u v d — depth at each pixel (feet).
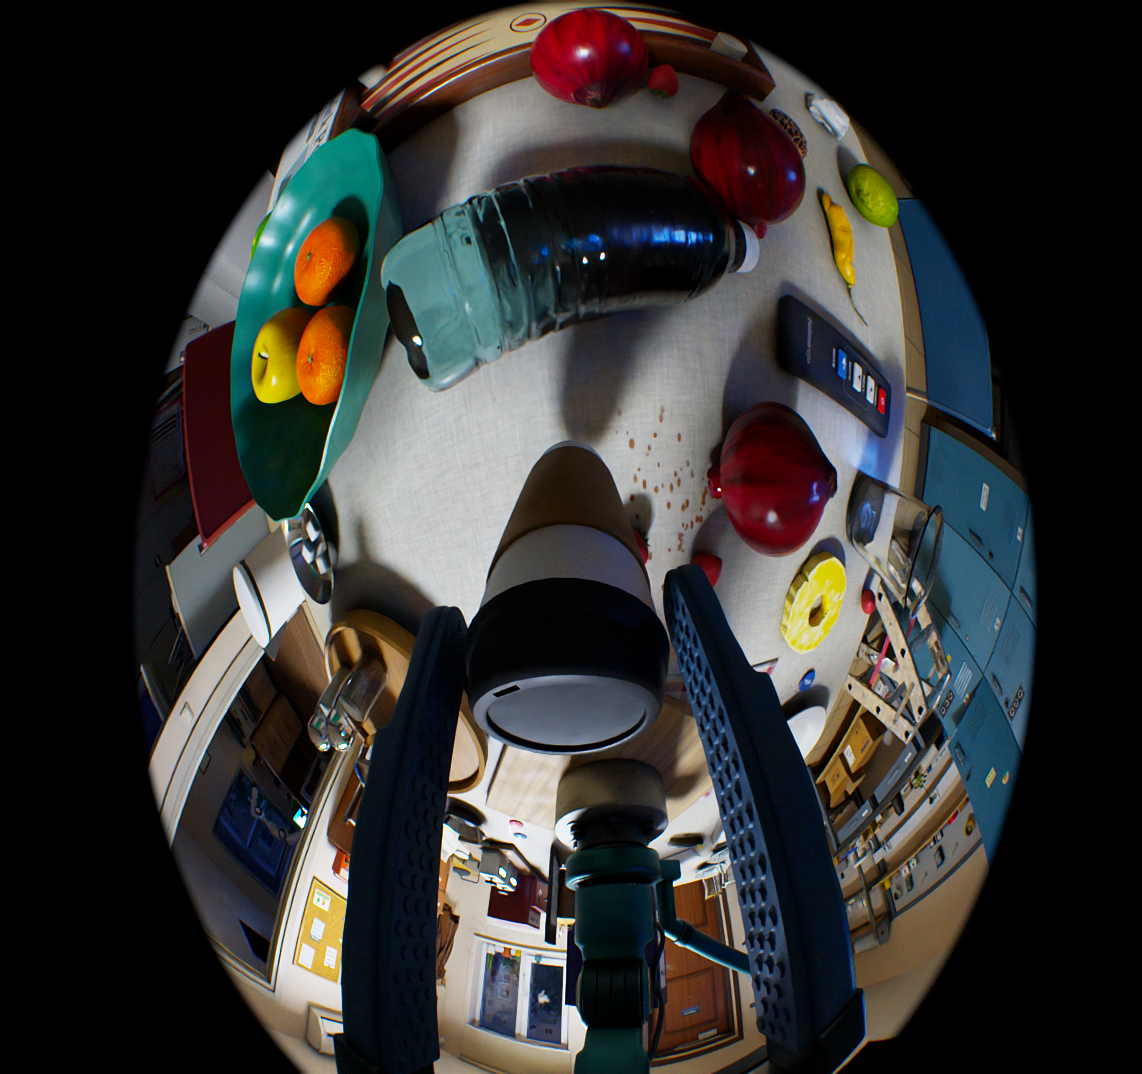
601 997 0.429
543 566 0.206
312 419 0.426
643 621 0.204
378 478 0.551
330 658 0.729
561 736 0.281
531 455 0.549
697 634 0.195
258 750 3.762
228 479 0.465
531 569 0.207
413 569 0.669
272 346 0.176
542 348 0.451
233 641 1.684
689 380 0.467
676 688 0.832
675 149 0.199
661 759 0.933
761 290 0.344
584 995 0.440
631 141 0.203
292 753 6.335
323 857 2.821
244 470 0.260
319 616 0.761
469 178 0.238
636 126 0.175
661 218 0.186
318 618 0.766
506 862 1.637
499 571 0.235
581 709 0.231
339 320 0.266
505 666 0.177
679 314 0.406
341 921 2.470
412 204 0.238
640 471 0.560
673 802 1.111
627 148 0.216
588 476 0.312
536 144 0.210
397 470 0.547
